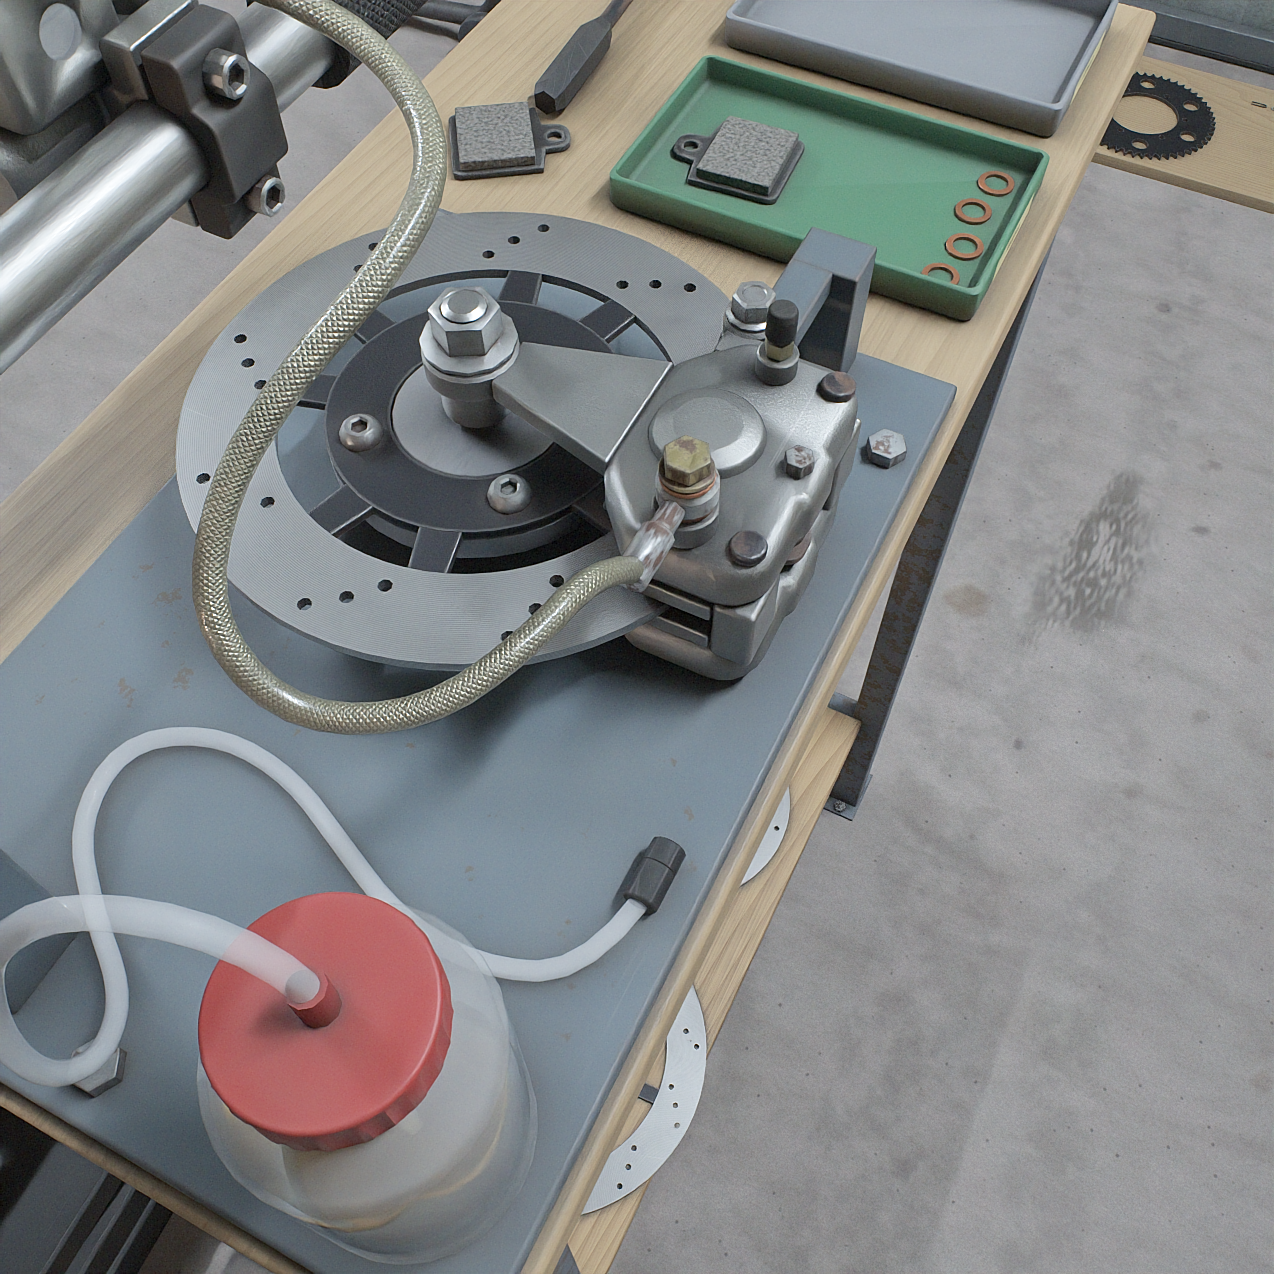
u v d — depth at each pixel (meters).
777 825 1.109
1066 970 1.223
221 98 0.279
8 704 0.394
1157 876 1.276
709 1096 1.160
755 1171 1.125
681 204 0.515
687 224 0.522
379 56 0.268
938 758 1.350
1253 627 1.440
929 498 0.890
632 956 0.349
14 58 0.259
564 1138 0.323
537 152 0.550
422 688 0.396
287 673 0.400
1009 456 1.582
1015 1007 1.204
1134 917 1.252
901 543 0.446
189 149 0.281
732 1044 1.186
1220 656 1.419
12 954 0.328
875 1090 1.163
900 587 0.986
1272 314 1.719
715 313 0.436
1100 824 1.307
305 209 0.535
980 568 1.487
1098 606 1.457
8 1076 0.332
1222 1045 1.184
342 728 0.268
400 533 0.393
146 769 0.381
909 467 0.445
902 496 0.439
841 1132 1.143
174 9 0.276
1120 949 1.235
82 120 0.287
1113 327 1.706
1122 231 1.813
